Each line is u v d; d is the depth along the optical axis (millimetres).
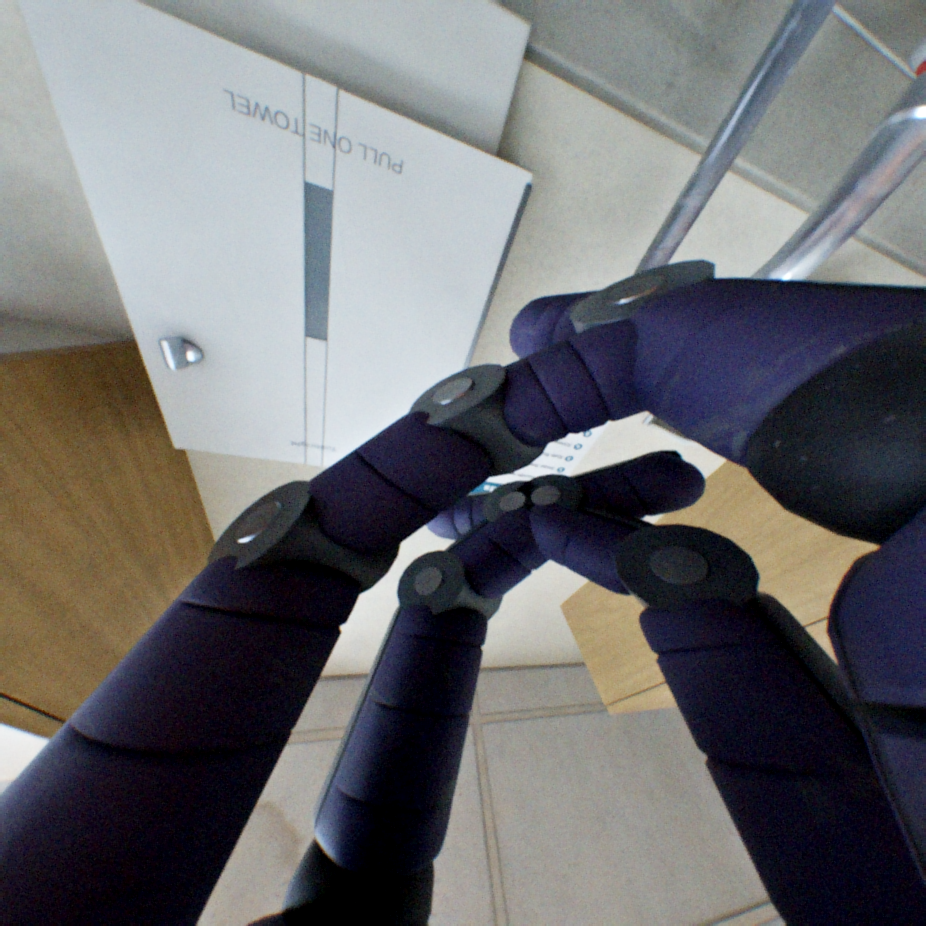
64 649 322
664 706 747
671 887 919
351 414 331
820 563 441
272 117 187
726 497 580
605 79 240
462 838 905
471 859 874
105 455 319
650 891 902
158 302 244
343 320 268
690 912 885
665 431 456
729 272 363
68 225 272
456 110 228
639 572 55
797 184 300
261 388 300
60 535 292
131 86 174
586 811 1025
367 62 209
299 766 956
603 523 66
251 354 278
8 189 254
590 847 953
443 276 254
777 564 487
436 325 280
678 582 51
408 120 194
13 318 308
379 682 63
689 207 220
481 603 76
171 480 425
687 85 247
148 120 182
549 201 299
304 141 196
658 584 53
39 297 304
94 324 324
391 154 204
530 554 74
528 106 256
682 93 250
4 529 246
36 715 310
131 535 377
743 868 994
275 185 207
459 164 211
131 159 192
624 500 71
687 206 220
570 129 268
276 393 306
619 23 223
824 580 433
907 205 323
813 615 436
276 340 273
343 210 219
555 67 237
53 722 331
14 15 203
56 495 280
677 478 68
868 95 263
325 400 317
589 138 273
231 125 187
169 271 231
